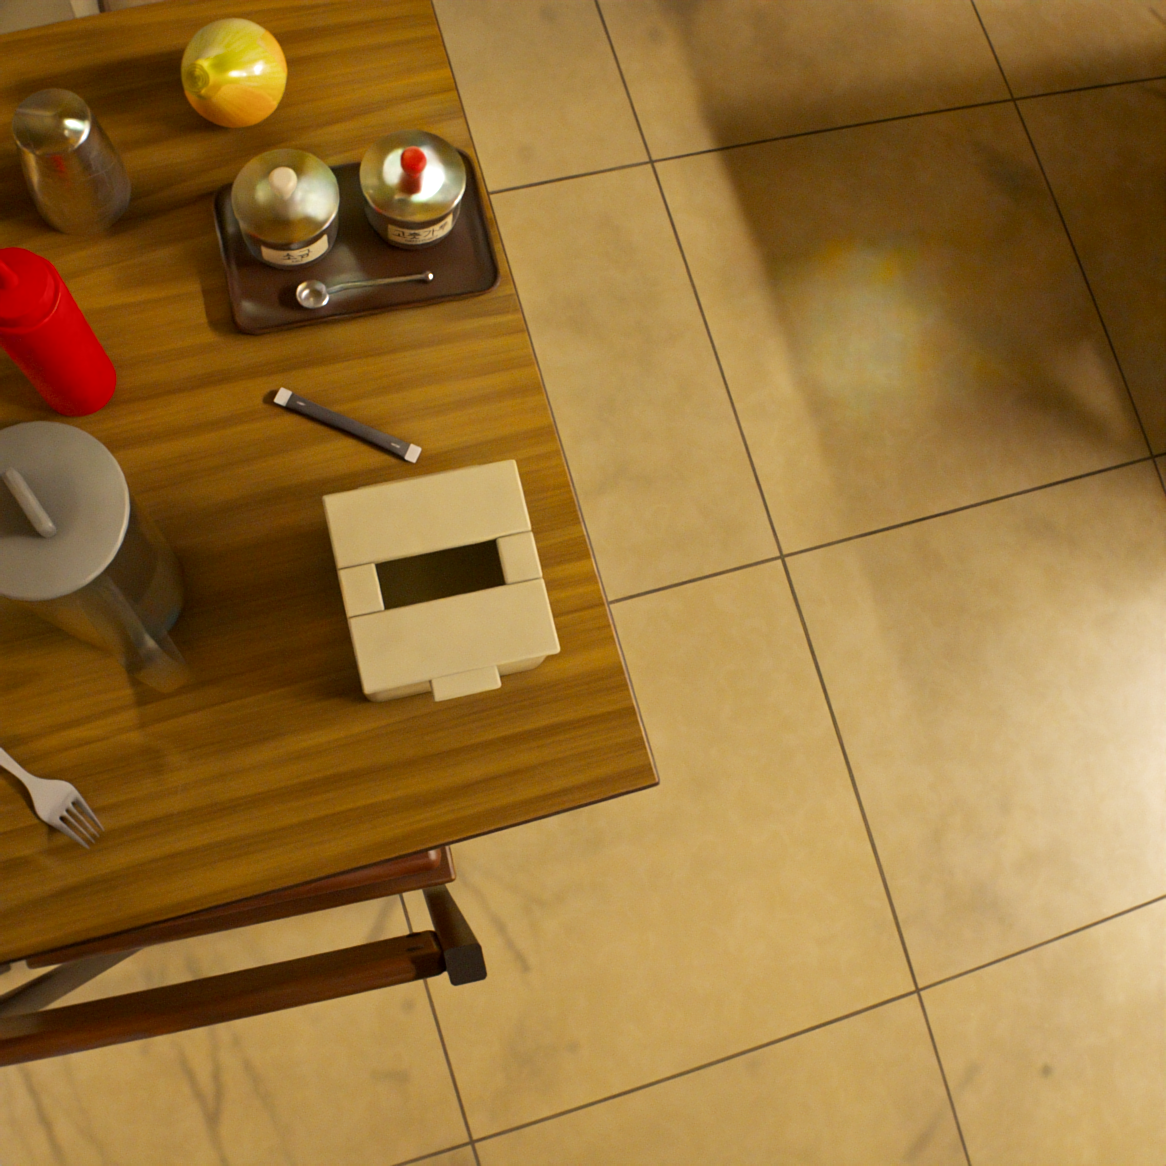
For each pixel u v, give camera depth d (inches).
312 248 35.72
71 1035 27.65
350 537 32.25
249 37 35.28
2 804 33.14
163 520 35.20
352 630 31.82
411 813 34.68
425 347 37.23
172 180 37.10
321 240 35.66
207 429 35.86
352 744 34.80
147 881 33.34
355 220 37.51
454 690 31.94
